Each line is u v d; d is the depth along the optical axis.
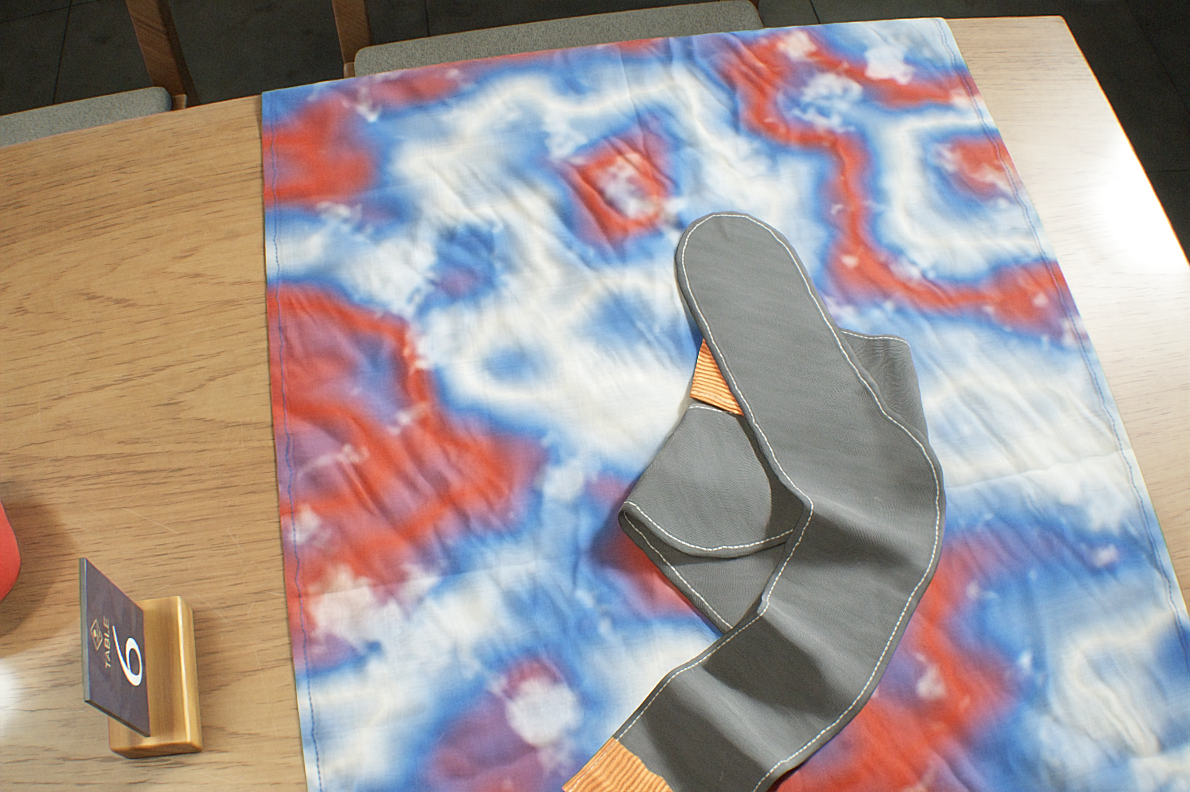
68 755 0.488
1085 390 0.584
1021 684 0.512
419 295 0.602
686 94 0.669
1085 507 0.554
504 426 0.569
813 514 0.530
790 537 0.536
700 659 0.515
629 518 0.545
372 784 0.488
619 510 0.550
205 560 0.534
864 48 0.689
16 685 0.502
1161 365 0.594
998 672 0.515
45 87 1.642
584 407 0.574
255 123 0.656
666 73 0.675
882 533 0.534
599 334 0.593
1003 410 0.578
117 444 0.561
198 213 0.626
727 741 0.484
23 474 0.552
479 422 0.570
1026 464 0.564
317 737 0.497
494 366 0.584
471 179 0.637
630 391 0.579
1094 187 0.649
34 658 0.508
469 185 0.635
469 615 0.525
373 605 0.526
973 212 0.635
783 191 0.638
